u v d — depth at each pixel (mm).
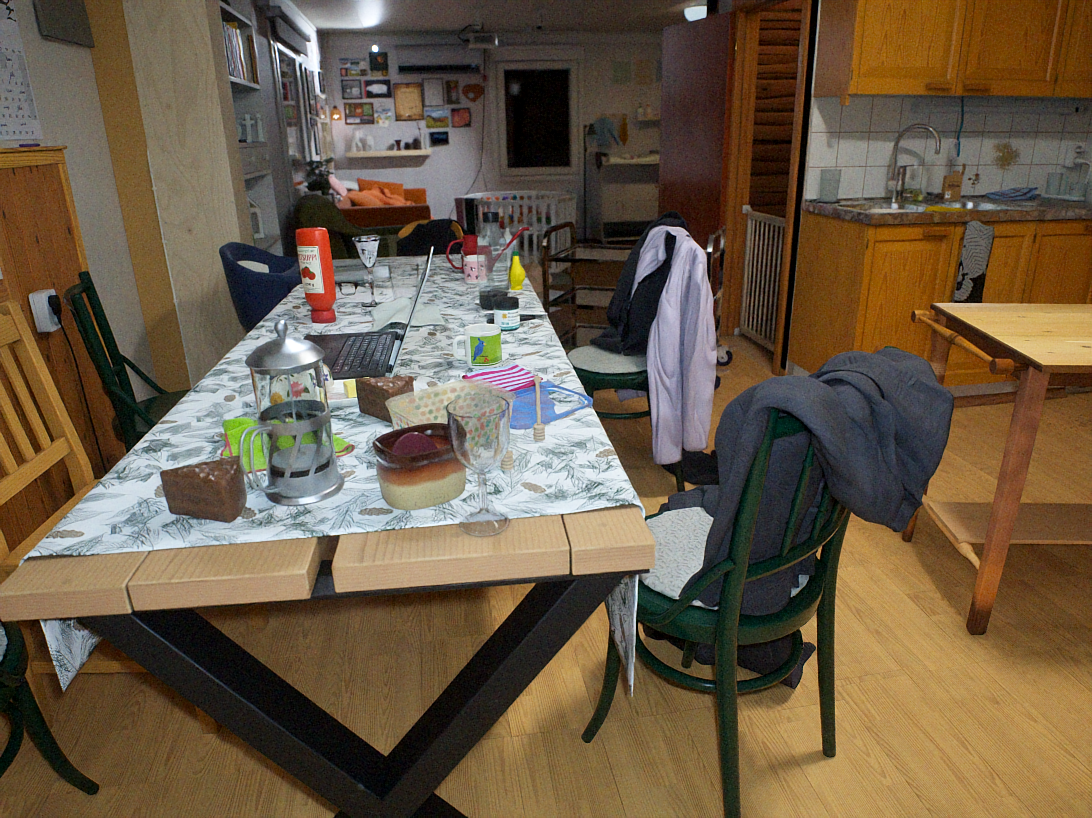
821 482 1193
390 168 8116
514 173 8334
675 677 1303
